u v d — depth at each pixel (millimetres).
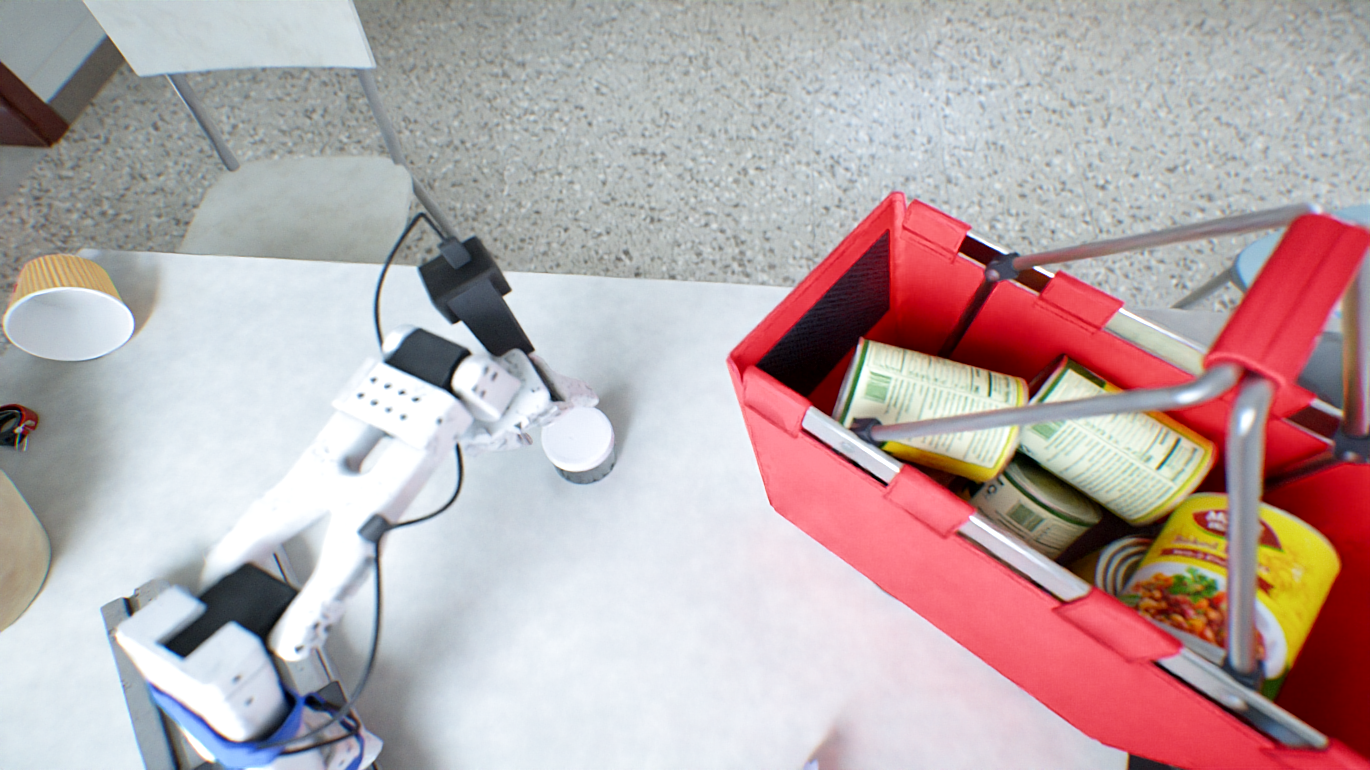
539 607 539
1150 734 401
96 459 621
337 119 1993
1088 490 450
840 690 500
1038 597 370
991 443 408
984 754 475
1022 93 1928
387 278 715
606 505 579
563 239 1719
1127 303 1553
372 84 1115
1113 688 388
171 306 708
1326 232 268
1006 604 400
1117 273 1597
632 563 554
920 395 417
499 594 545
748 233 1704
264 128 1987
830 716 491
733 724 491
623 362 650
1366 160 1743
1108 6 2114
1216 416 434
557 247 1707
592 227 1735
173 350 680
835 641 517
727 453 599
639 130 1912
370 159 1245
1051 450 447
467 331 676
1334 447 377
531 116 1962
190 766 457
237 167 1245
